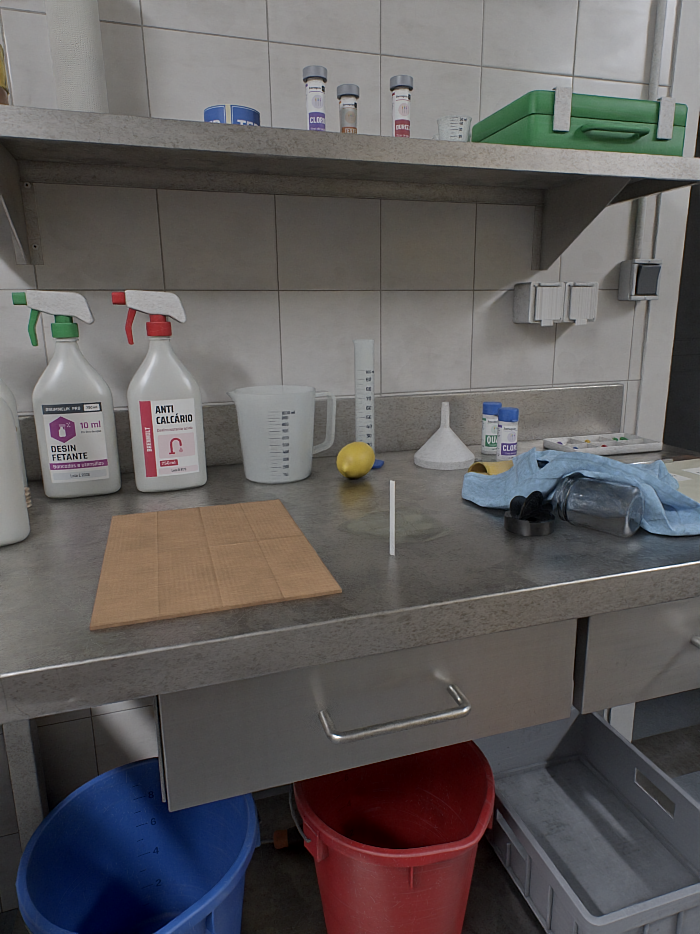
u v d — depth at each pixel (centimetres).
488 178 102.4
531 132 87.7
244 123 82.1
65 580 59.0
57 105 81.2
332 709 56.0
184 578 58.3
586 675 64.5
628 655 65.6
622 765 115.4
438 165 80.6
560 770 123.7
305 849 106.6
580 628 64.5
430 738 60.1
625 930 82.4
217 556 63.5
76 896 85.0
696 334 344.8
